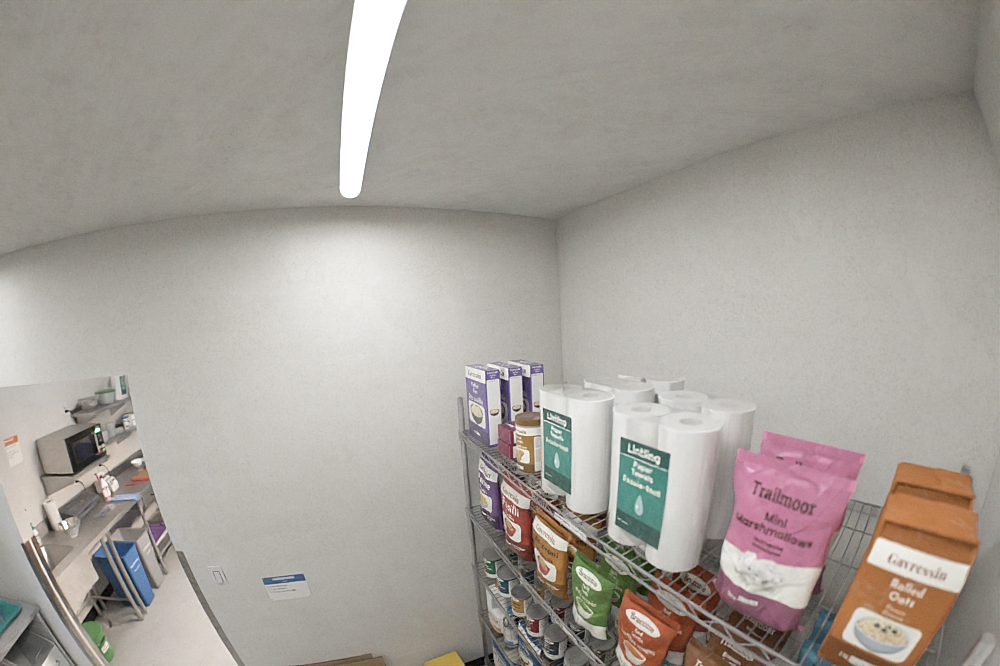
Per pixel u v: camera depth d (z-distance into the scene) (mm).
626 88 576
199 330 990
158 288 893
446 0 344
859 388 548
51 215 462
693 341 1024
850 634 191
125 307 825
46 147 243
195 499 980
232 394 1063
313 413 1214
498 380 1196
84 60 157
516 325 1591
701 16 333
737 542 382
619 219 1265
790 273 702
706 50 412
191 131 488
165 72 295
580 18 386
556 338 1697
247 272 1065
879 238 466
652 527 525
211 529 1006
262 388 1118
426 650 1469
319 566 1224
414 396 1397
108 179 490
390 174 989
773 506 342
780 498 335
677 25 367
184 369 966
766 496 356
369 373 1309
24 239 459
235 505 1063
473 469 1538
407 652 1419
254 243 1067
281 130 614
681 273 1040
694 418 529
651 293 1170
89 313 736
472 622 1589
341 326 1248
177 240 914
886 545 190
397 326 1349
